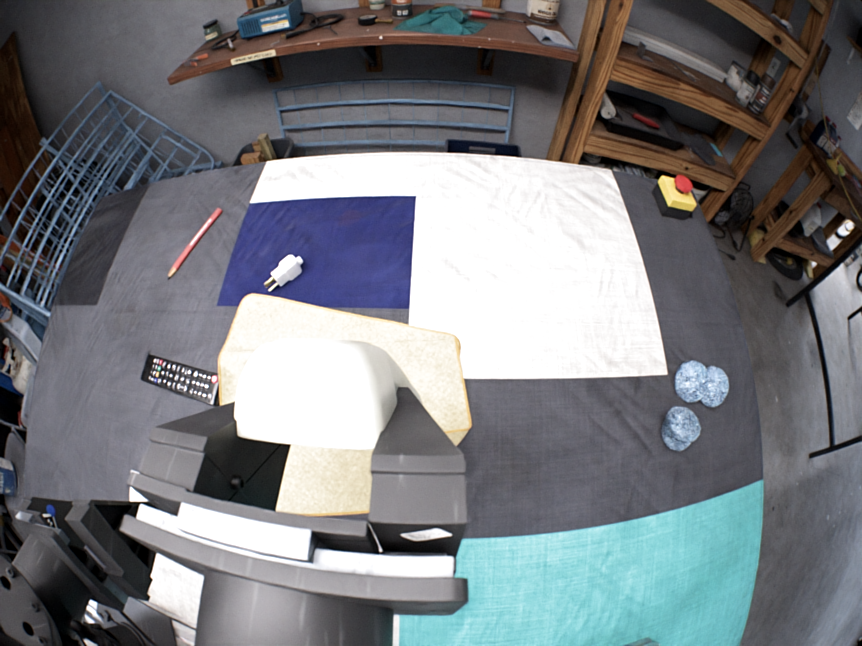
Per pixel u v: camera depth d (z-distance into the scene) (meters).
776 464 1.111
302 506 0.419
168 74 1.142
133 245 0.601
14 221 1.258
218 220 0.614
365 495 0.428
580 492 0.425
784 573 0.818
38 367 0.478
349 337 0.516
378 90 1.391
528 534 0.405
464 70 1.274
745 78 0.742
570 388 0.485
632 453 0.443
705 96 0.856
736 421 0.449
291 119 1.528
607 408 0.472
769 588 0.807
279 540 0.073
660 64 0.858
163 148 1.590
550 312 0.533
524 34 0.845
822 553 0.769
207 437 0.095
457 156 0.669
